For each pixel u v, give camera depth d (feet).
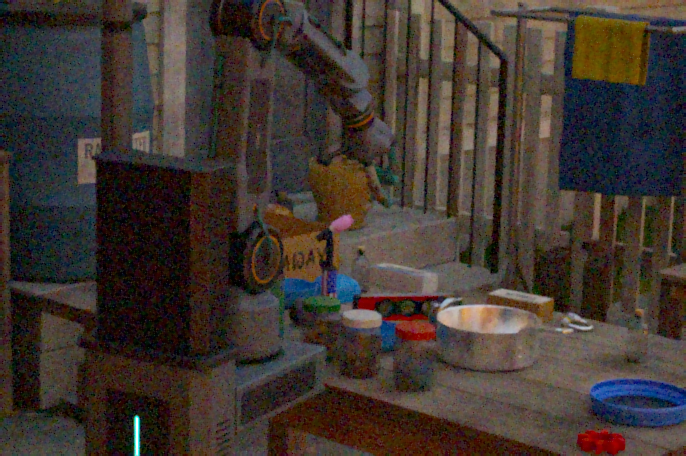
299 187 22.870
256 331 9.137
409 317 11.500
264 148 9.114
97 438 8.749
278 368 9.108
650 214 28.139
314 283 11.820
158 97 20.558
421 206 23.362
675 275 18.065
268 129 9.128
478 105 21.391
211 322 8.440
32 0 17.576
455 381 10.165
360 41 23.150
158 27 20.376
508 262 20.778
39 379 17.459
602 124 20.179
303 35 9.269
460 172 22.723
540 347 10.938
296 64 9.538
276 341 9.279
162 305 8.452
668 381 10.275
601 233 21.312
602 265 19.949
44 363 17.458
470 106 25.234
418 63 22.955
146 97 17.641
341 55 9.670
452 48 24.705
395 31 23.137
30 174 17.140
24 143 17.080
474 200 22.623
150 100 17.755
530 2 25.925
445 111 24.802
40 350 17.413
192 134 21.228
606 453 8.970
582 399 9.882
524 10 20.126
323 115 22.985
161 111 20.578
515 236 20.748
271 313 9.192
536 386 10.109
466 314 10.923
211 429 8.481
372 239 20.865
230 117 8.960
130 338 8.588
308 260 12.290
